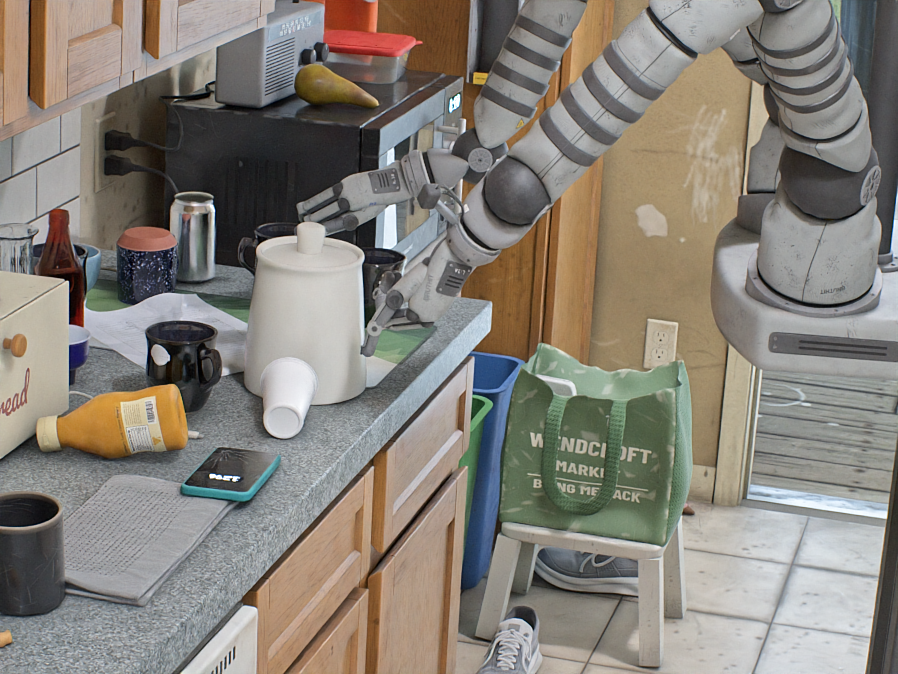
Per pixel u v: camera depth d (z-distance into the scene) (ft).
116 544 7.245
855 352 8.802
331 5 12.995
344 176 10.794
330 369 8.714
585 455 13.365
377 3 12.970
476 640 13.695
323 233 8.735
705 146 15.397
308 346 8.665
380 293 8.391
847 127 8.259
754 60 9.886
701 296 15.707
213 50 12.155
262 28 10.771
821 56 7.876
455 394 9.942
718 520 15.783
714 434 15.966
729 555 15.193
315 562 8.287
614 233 15.760
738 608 14.340
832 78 7.993
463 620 13.966
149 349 8.489
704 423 15.964
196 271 10.179
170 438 7.965
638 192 15.626
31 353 8.034
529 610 13.377
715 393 15.878
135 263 9.766
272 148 10.859
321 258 8.713
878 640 10.184
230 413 8.597
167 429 7.952
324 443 8.341
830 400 18.441
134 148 11.274
